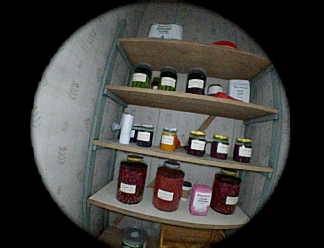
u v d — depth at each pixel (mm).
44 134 316
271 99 557
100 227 723
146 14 894
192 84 536
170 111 804
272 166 446
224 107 544
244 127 749
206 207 512
